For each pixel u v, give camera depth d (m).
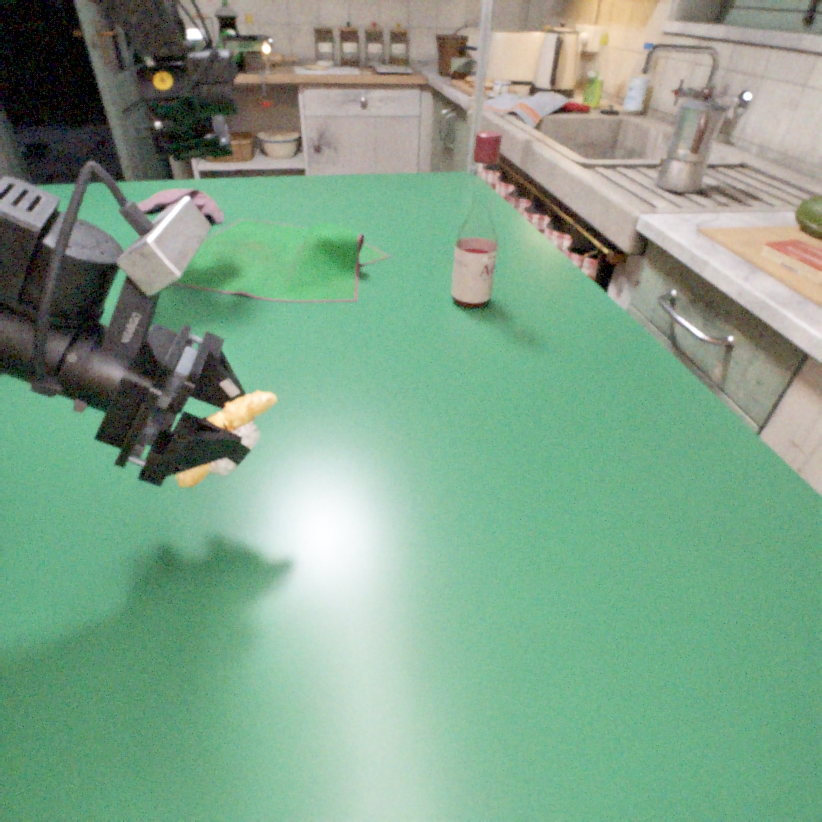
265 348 0.674
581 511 0.478
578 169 1.162
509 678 0.359
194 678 0.351
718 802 0.304
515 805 0.301
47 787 0.298
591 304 0.800
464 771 0.314
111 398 0.343
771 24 1.451
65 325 0.315
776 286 0.713
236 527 0.451
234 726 0.329
